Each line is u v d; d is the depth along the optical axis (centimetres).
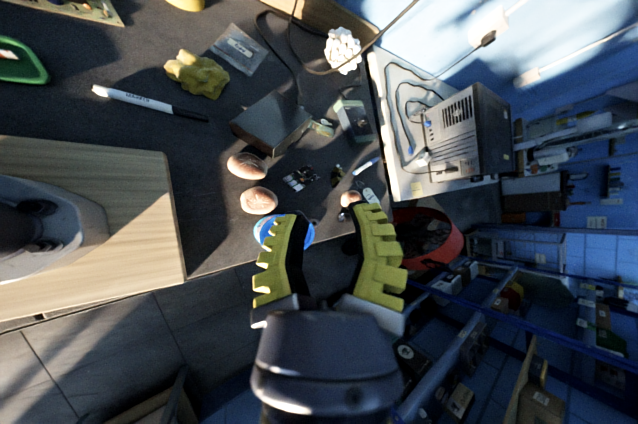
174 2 27.1
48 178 20.2
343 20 40.8
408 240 124.0
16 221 15.7
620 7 50.3
